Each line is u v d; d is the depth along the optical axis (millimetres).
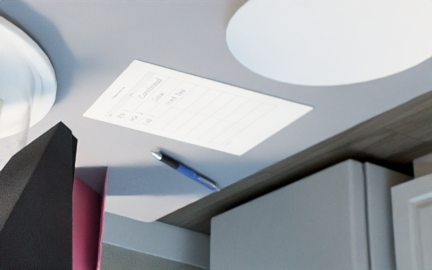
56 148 129
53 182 121
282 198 2833
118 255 3305
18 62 835
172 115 925
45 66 826
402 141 2552
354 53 776
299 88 846
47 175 121
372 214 2556
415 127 2464
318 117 898
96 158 1057
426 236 2413
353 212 2529
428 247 2398
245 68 822
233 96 872
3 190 122
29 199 113
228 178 1070
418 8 705
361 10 715
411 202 2499
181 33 777
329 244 2576
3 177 131
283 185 2946
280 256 2767
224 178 1072
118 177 1106
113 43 804
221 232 3103
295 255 2702
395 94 839
